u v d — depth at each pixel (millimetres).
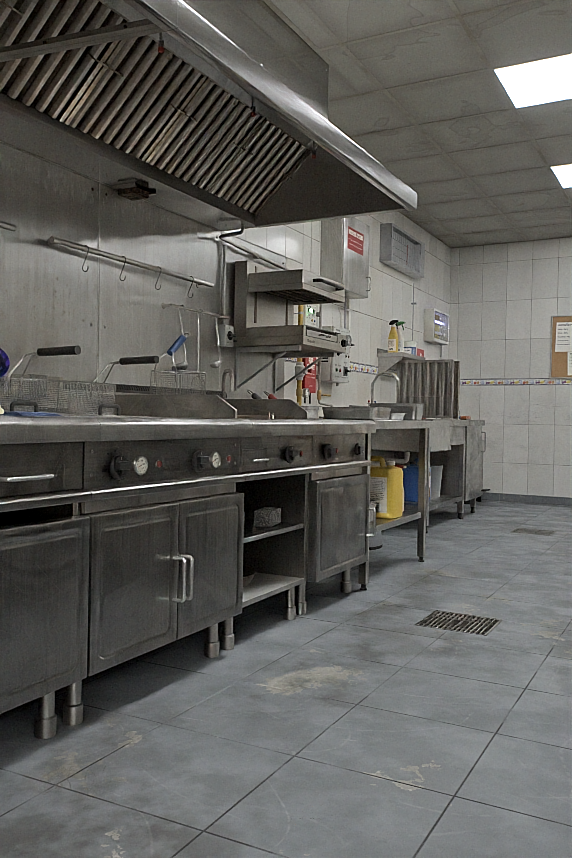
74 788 1811
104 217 3637
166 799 1764
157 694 2415
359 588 3953
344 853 1561
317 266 5643
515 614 3489
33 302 3264
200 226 4326
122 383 3771
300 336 4419
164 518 2388
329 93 4560
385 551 5066
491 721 2250
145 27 2195
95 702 2343
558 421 8067
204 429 2515
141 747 2033
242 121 3699
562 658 2861
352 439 3728
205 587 2592
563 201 6722
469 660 2810
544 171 5924
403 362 6721
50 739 2078
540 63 4153
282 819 1685
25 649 1905
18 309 3194
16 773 1885
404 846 1590
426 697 2430
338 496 3532
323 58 4116
